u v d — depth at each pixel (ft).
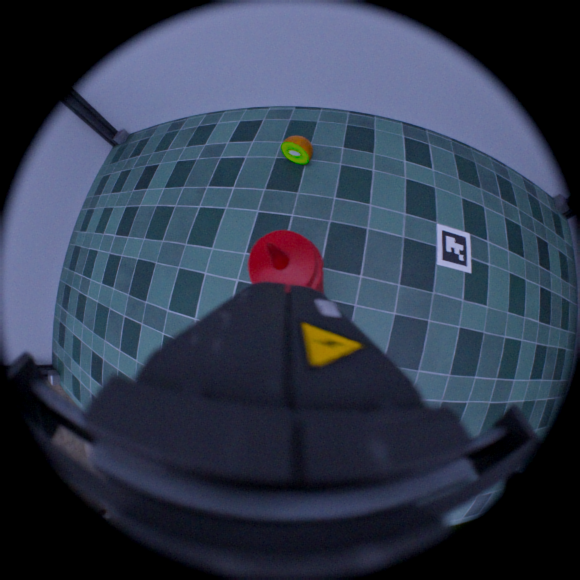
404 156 1.081
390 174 1.076
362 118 1.167
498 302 0.871
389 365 0.188
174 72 0.910
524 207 0.891
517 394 0.744
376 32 0.510
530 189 0.887
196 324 0.204
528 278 0.838
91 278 1.325
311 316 0.254
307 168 1.154
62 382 1.273
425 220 1.009
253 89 1.133
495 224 0.929
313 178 1.137
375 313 0.986
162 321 1.147
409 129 1.106
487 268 0.911
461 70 0.501
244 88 1.126
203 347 0.175
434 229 0.995
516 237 0.888
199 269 1.155
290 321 0.236
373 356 0.199
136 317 1.184
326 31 0.587
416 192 1.038
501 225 0.920
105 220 1.394
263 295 0.285
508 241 0.898
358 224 1.061
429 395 0.877
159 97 1.152
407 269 0.991
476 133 0.879
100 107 1.075
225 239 1.157
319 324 0.240
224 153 1.269
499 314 0.860
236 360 0.169
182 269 1.173
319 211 1.101
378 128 1.137
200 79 1.019
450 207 0.995
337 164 1.131
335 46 0.685
